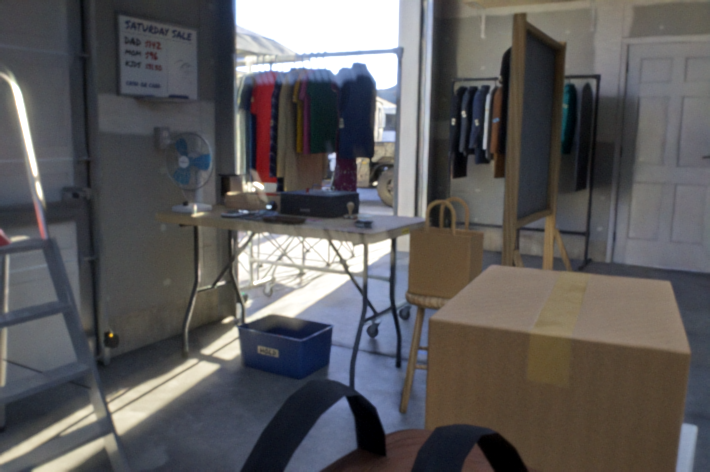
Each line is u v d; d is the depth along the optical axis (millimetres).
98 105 2933
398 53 3443
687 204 5504
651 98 5544
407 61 6028
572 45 5791
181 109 3398
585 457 682
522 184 3693
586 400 673
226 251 3767
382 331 3655
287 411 383
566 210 6016
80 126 2784
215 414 2513
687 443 931
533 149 3848
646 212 5682
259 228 2721
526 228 5902
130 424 2405
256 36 7089
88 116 2821
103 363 3048
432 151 6495
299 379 2893
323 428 2411
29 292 2645
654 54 5475
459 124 5964
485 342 710
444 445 331
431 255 2528
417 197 6236
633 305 801
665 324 717
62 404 2567
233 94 3591
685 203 5511
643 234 5719
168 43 3258
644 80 5552
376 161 10394
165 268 3406
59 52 2657
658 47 5451
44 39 2590
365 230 2537
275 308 4109
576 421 680
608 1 5587
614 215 5807
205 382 2842
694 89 5355
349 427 2423
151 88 3189
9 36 2456
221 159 3694
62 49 2668
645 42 5486
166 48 3249
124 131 3080
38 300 2685
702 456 2215
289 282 4859
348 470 445
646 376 645
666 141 5523
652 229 5675
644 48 5508
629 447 661
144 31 3113
